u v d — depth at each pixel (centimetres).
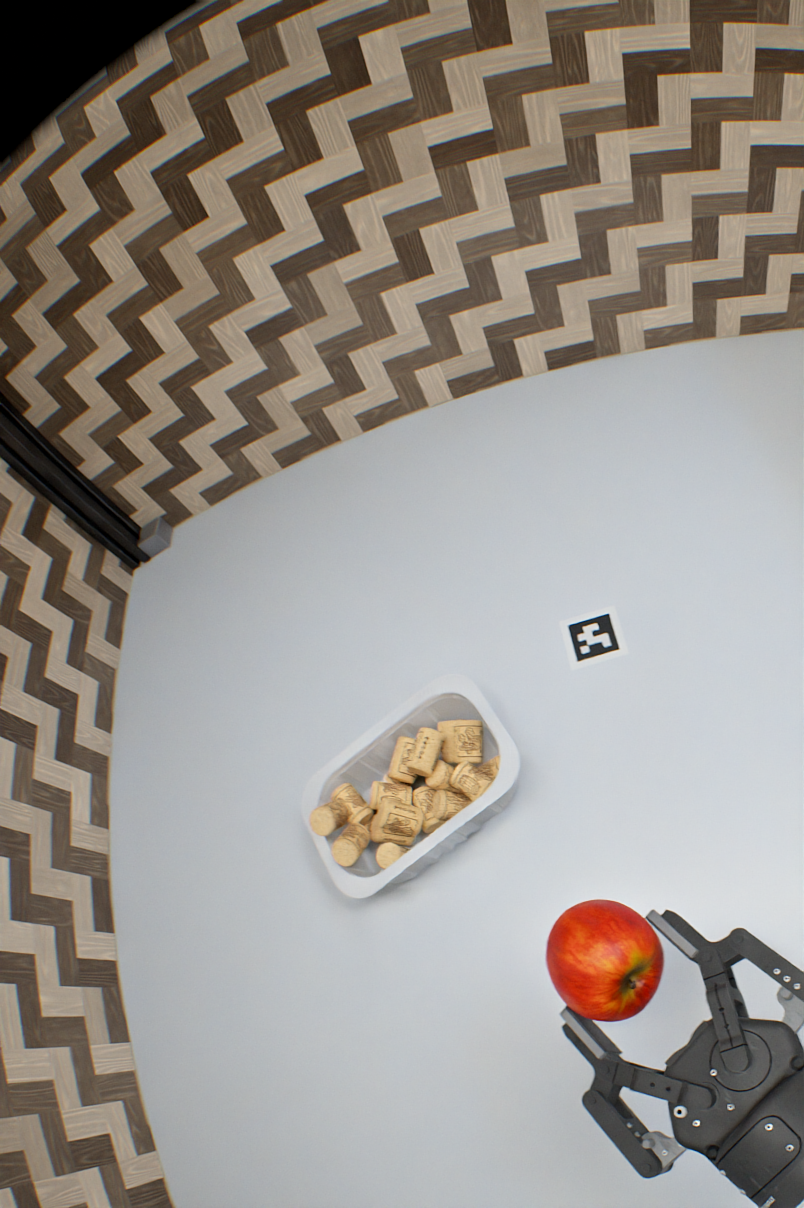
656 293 58.1
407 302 49.0
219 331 40.6
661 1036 49.5
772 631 57.2
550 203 42.6
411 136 29.6
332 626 58.0
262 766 54.7
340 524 61.1
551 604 58.0
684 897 52.0
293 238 35.0
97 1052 42.4
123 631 59.3
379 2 12.7
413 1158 46.8
